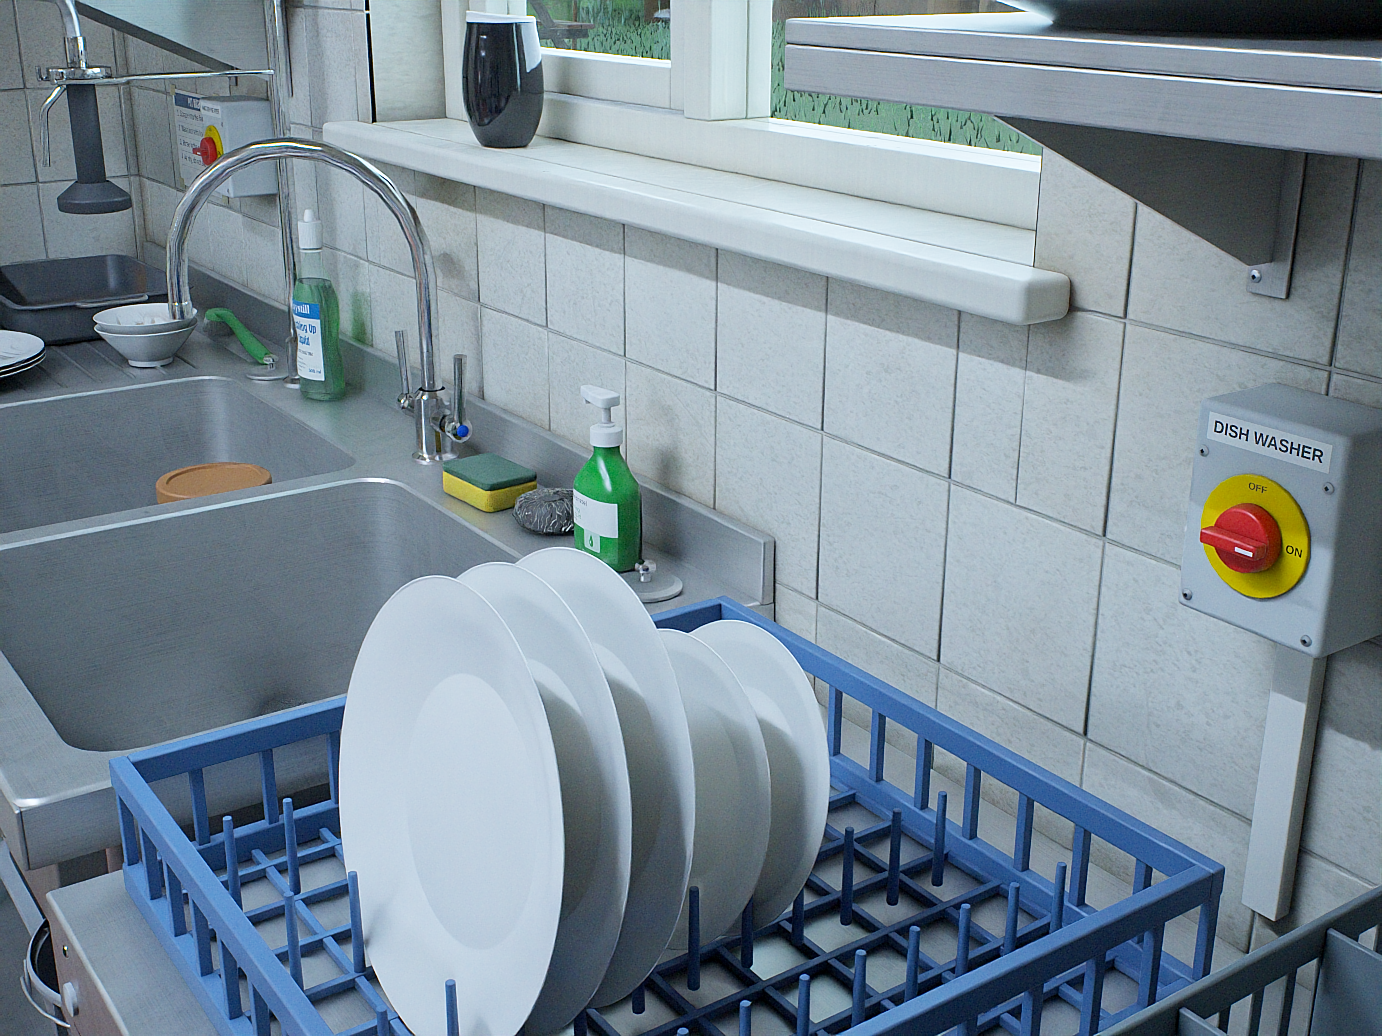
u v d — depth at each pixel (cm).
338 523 175.7
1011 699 120.3
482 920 90.0
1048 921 103.6
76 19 184.4
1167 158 86.2
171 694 169.3
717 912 96.8
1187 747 106.9
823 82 78.9
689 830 84.8
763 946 102.4
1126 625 109.4
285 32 211.2
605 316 158.3
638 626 89.2
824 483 134.2
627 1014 95.8
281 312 229.3
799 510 137.8
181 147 256.1
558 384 168.8
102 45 268.9
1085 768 115.2
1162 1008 70.2
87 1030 103.9
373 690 98.7
